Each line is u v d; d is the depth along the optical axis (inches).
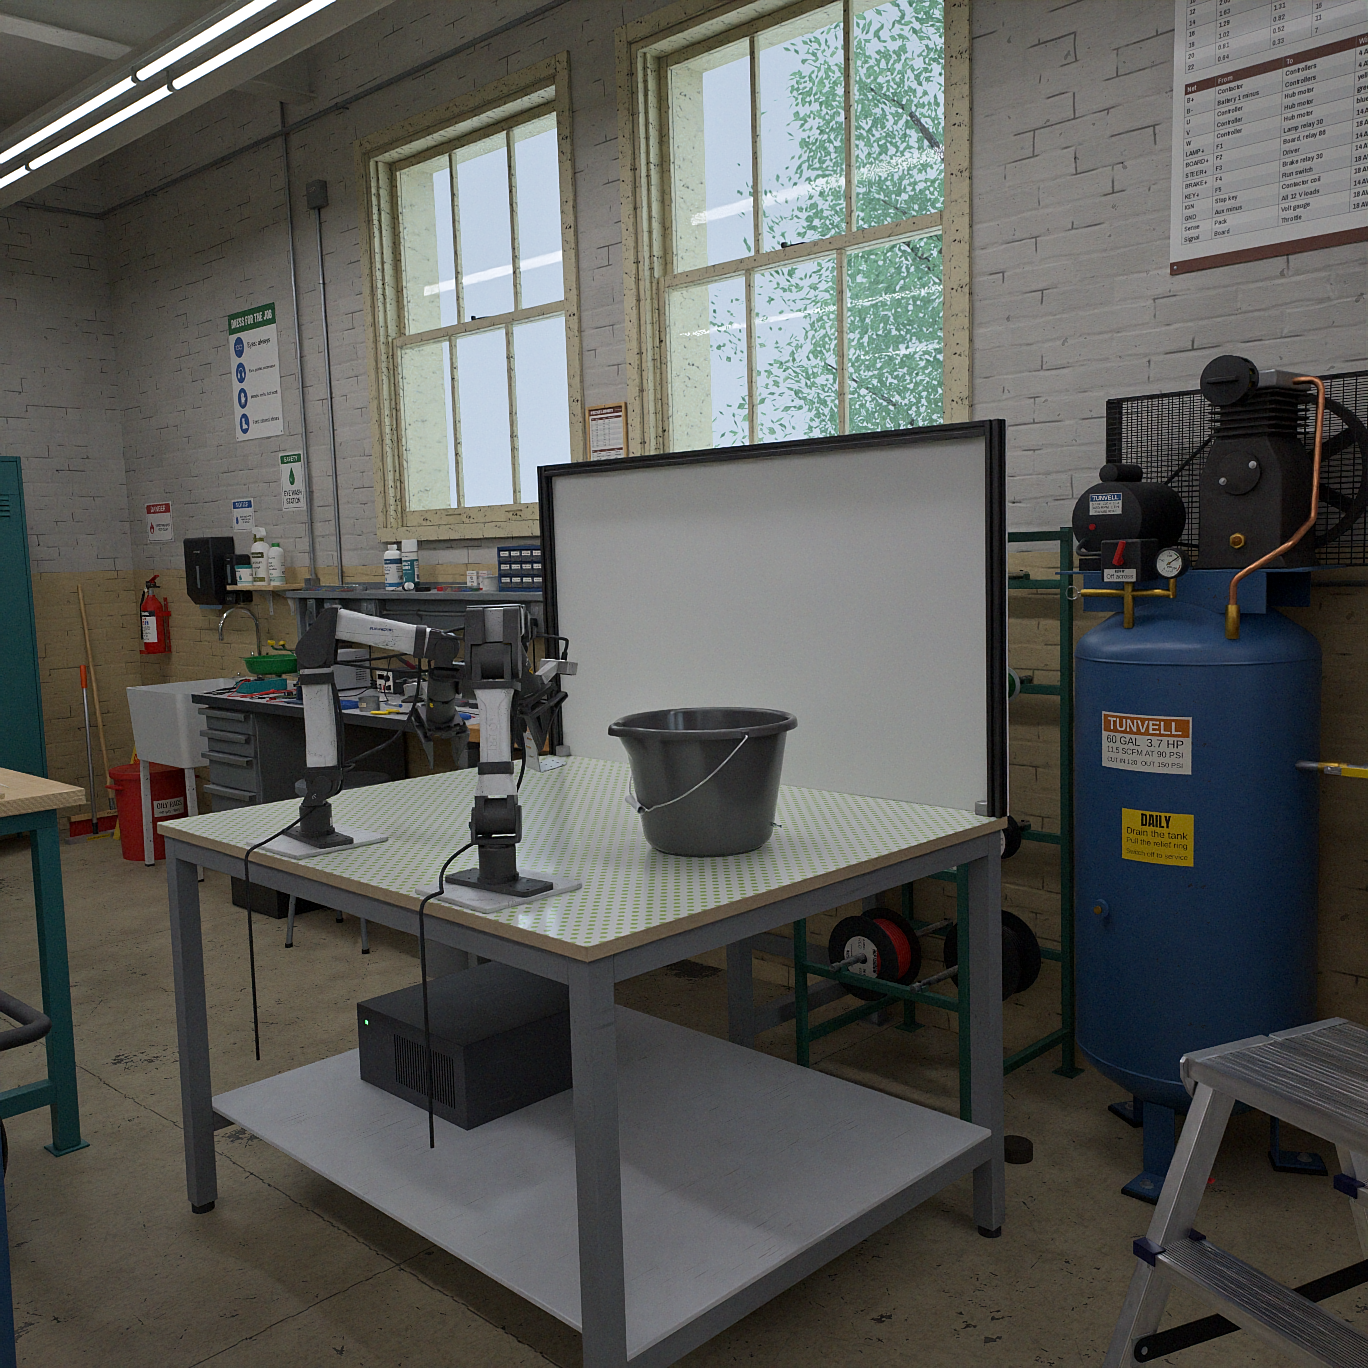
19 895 231.79
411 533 217.05
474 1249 91.68
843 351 157.82
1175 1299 99.82
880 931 137.32
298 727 210.58
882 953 137.42
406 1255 108.99
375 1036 119.10
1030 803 143.37
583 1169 77.64
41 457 280.24
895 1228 110.67
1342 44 115.47
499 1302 101.80
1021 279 138.27
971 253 141.90
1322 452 114.42
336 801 121.63
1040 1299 100.13
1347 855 121.39
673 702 132.05
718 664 127.15
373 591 212.08
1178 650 108.69
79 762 288.81
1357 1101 67.02
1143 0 127.03
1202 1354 93.29
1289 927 110.71
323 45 222.97
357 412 227.02
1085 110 131.89
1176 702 108.89
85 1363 96.54
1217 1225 110.09
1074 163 133.15
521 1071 113.86
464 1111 110.10
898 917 140.60
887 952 136.95
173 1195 120.83
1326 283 118.08
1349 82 115.33
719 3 162.24
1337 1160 120.83
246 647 262.46
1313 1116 65.82
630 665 136.02
